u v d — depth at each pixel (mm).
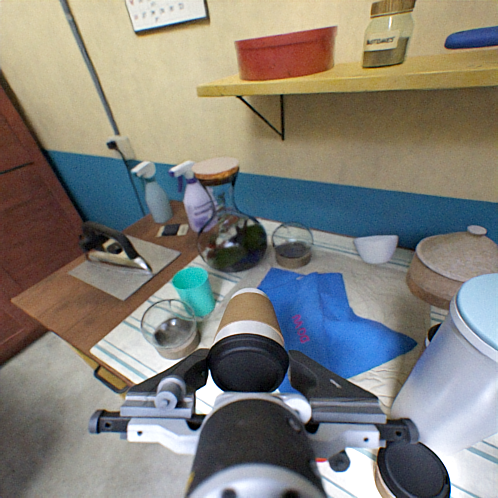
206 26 674
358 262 708
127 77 893
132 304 702
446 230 680
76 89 1054
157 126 957
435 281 538
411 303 589
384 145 635
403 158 631
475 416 276
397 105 577
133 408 163
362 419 161
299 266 709
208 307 619
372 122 619
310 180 786
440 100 538
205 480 102
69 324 672
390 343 507
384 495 326
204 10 647
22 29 1005
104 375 1039
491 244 507
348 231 825
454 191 620
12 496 1083
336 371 489
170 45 751
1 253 1398
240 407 137
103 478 1095
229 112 784
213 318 619
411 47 514
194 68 756
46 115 1267
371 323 533
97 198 1512
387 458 306
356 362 498
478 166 571
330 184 762
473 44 376
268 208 929
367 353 509
